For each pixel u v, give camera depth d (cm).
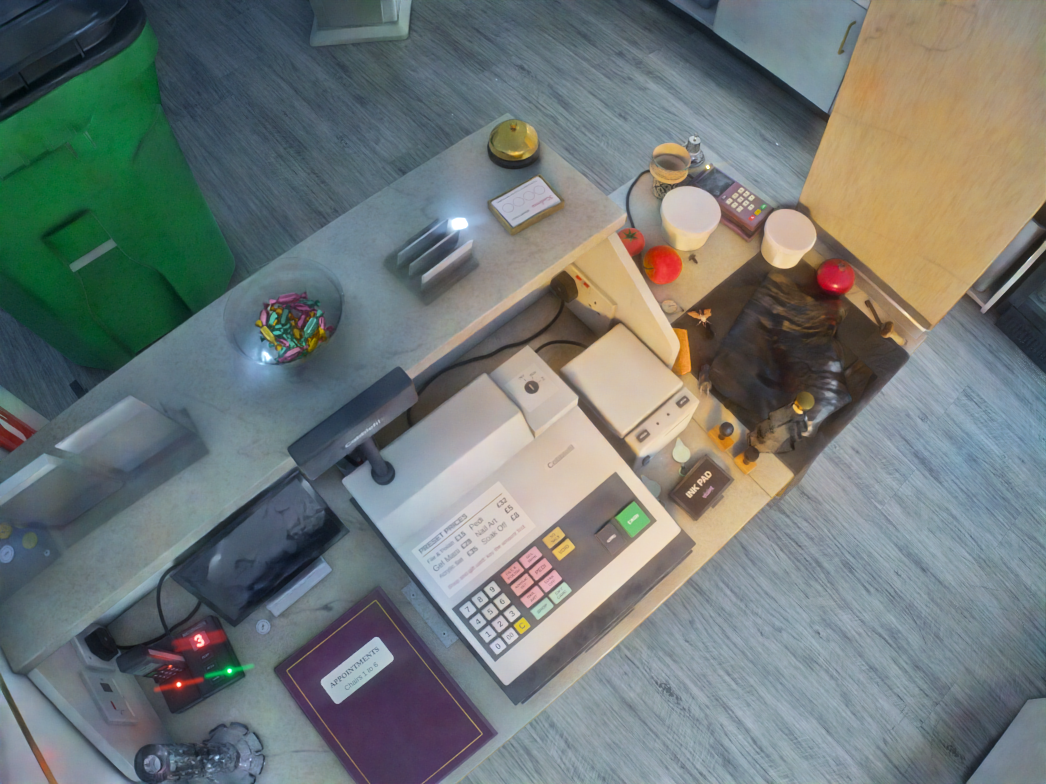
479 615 99.2
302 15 287.3
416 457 101.1
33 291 166.2
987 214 101.7
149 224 175.9
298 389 94.9
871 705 175.7
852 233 134.2
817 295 136.2
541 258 103.3
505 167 110.1
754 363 131.1
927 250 119.3
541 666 100.7
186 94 268.5
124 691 101.6
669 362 117.9
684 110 261.2
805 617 185.9
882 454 204.9
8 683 77.1
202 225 202.3
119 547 85.9
